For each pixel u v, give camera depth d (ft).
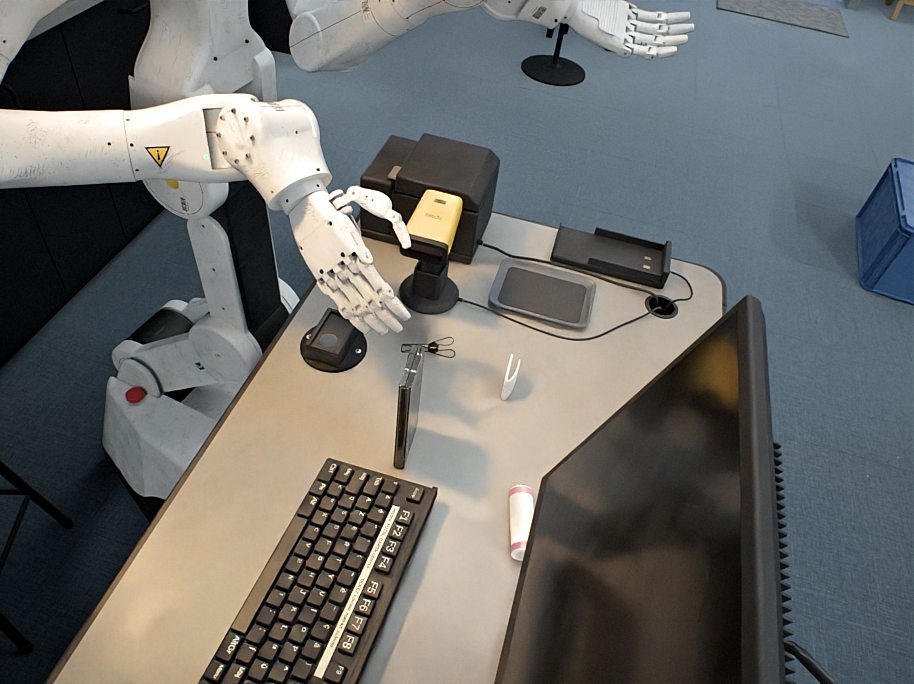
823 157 11.491
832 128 12.312
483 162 3.403
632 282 3.551
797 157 11.390
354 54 3.312
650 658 1.260
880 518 6.505
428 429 2.767
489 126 11.026
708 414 1.502
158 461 4.964
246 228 3.974
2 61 2.269
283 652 2.036
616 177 10.333
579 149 10.805
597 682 1.389
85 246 7.135
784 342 8.127
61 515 5.474
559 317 3.289
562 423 2.857
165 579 2.233
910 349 8.274
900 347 8.281
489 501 2.563
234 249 3.942
